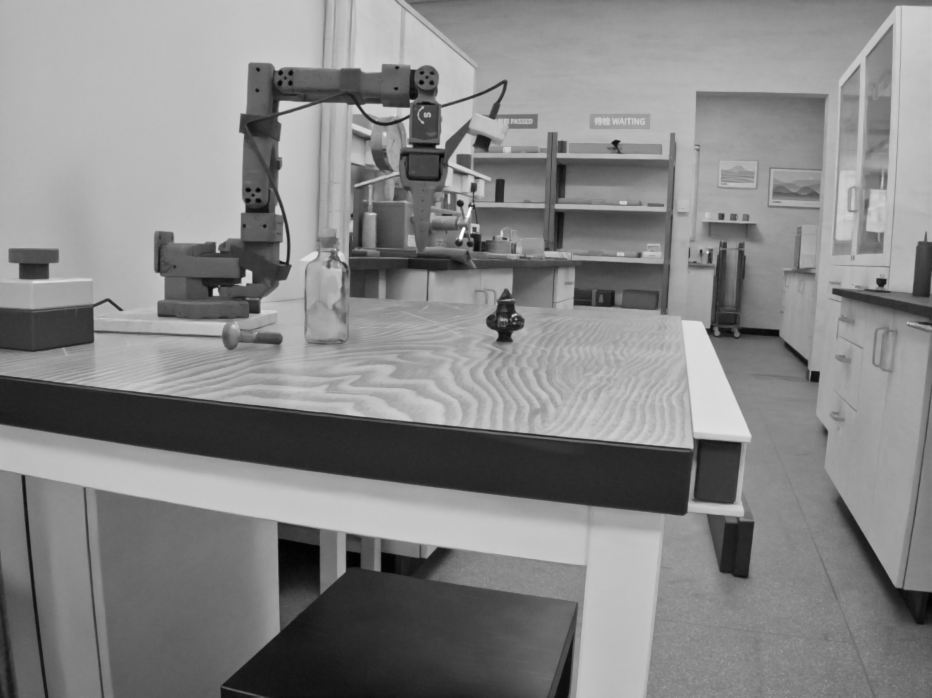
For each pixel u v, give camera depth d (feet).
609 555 1.178
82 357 1.717
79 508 3.000
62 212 2.314
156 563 3.367
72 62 2.281
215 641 3.855
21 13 2.052
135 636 3.234
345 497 1.292
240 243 2.396
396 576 3.579
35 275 1.849
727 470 1.257
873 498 6.697
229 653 3.989
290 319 2.820
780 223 29.390
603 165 19.259
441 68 12.434
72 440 1.449
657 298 18.283
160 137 2.757
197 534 3.670
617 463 1.126
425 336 2.417
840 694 4.697
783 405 15.042
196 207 3.022
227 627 3.963
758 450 11.308
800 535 7.705
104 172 2.485
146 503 3.284
